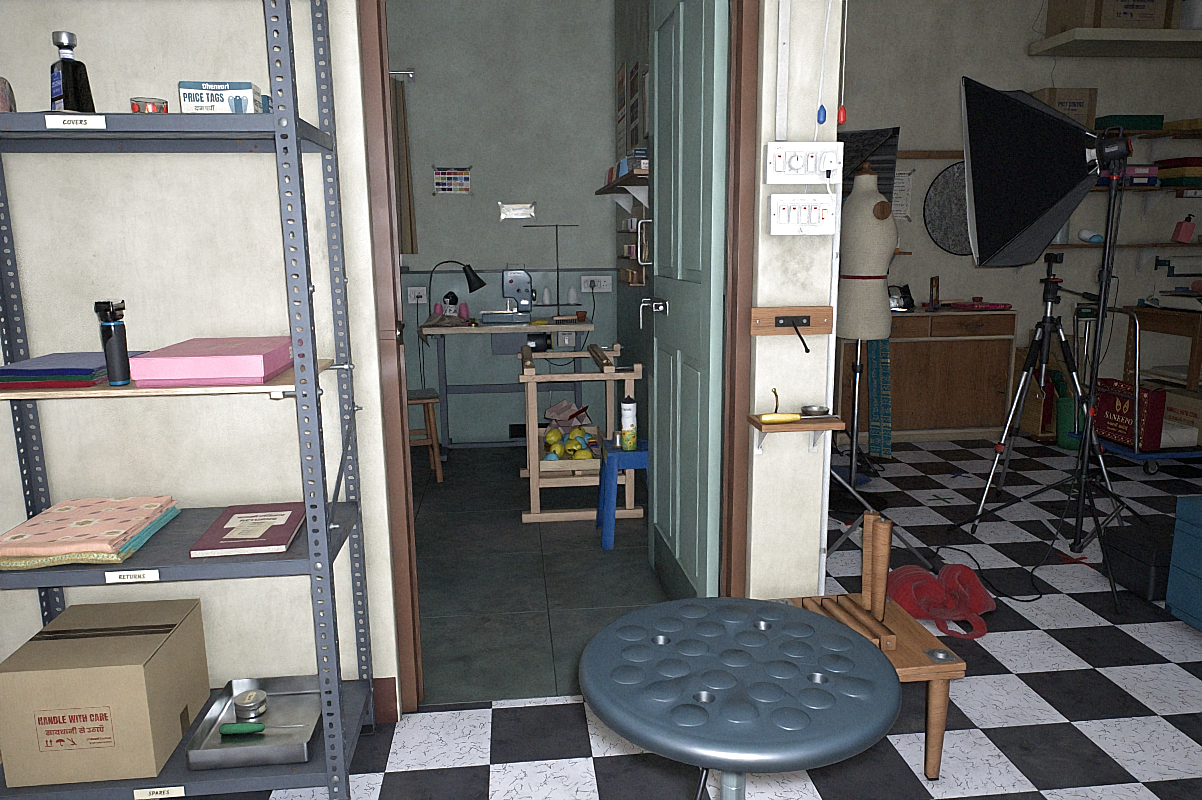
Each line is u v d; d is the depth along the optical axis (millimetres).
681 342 2607
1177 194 5199
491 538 3581
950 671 1876
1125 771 1982
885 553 2026
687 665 899
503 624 2777
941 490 4186
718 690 851
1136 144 5387
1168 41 4854
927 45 5131
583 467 3810
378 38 1941
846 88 5128
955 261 5408
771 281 2100
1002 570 3179
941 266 5405
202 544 1740
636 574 3179
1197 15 4915
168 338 1974
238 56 1876
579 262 5158
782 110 2011
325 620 1729
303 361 1626
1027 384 3737
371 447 2073
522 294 4858
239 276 1964
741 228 2112
